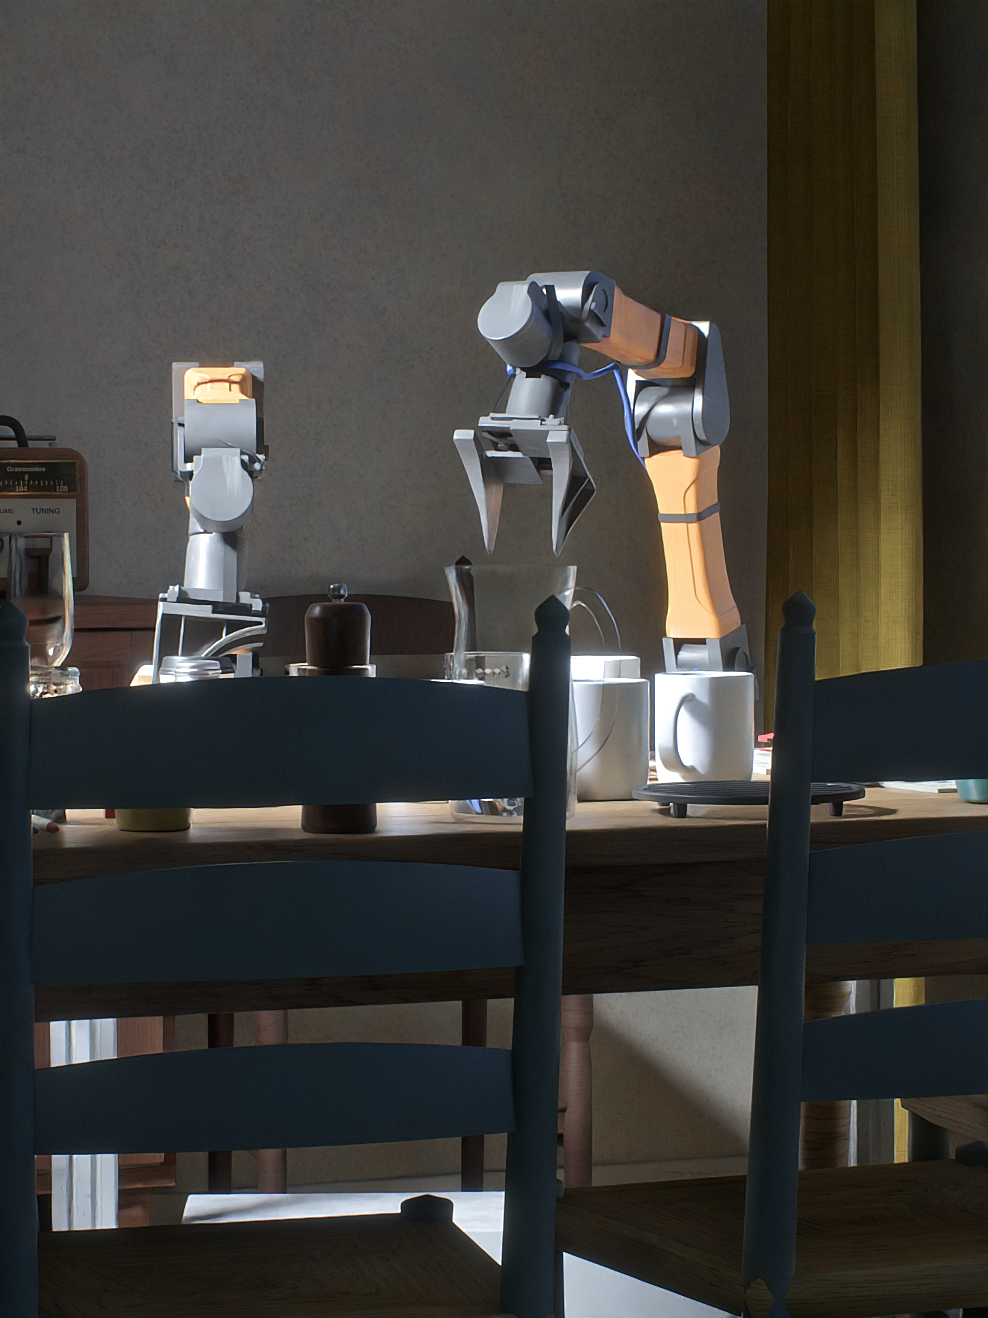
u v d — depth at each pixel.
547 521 5.284
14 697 2.418
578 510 3.716
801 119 5.150
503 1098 2.551
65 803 2.436
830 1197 3.021
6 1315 2.475
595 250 5.295
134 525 5.082
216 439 3.598
